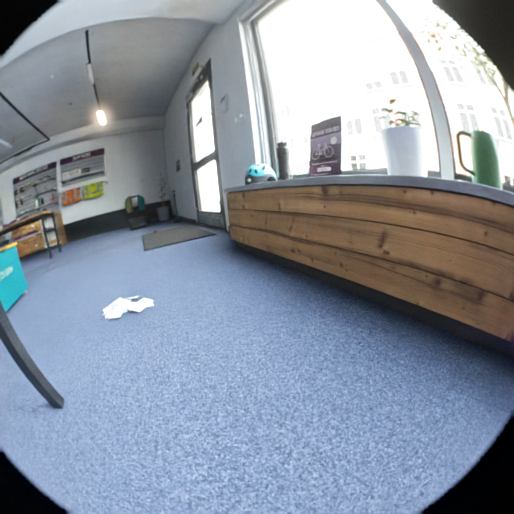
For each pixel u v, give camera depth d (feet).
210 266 3.921
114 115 10.117
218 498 0.430
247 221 4.055
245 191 3.834
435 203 1.133
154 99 9.870
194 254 4.849
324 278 2.763
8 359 0.901
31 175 8.423
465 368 0.681
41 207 9.825
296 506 0.337
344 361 1.363
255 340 1.807
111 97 7.633
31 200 9.045
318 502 0.329
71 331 1.860
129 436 0.774
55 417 0.640
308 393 1.147
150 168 14.609
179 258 4.647
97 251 6.759
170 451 0.732
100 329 1.985
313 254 2.698
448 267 1.114
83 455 0.453
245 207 3.987
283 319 2.081
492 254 0.653
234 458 0.718
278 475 0.576
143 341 1.832
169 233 8.340
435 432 0.400
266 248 3.696
